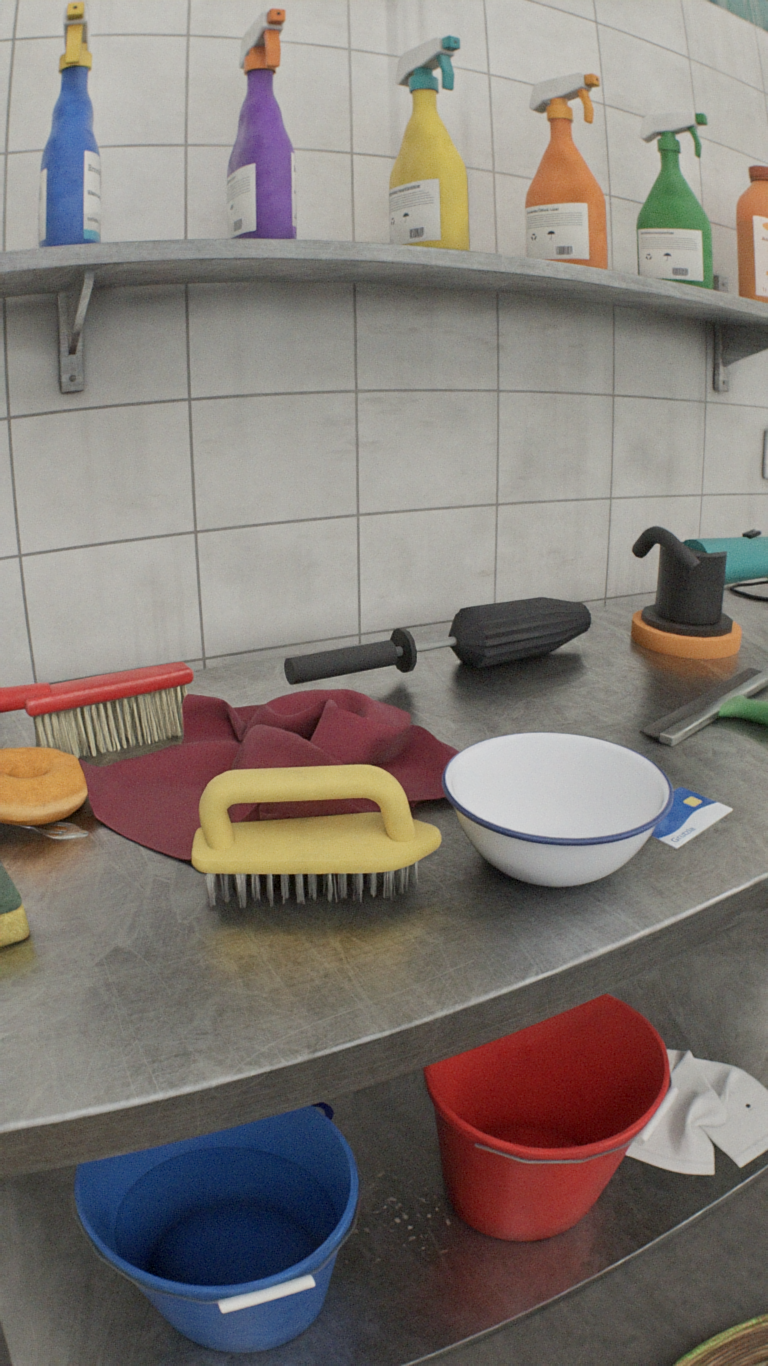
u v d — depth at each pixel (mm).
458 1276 840
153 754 725
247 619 1003
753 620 1122
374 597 1063
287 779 529
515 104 908
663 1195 923
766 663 953
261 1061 408
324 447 972
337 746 667
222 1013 443
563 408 1088
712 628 978
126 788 691
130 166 768
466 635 926
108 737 759
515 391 1050
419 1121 1100
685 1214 885
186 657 987
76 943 498
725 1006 1270
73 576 901
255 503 961
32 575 881
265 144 679
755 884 540
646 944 502
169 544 935
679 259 930
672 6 931
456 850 600
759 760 712
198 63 748
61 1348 710
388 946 499
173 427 893
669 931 509
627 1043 956
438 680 917
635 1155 997
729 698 821
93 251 617
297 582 1014
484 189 937
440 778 682
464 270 768
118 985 462
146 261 639
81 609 917
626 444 1150
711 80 1004
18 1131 355
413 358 979
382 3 792
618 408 1125
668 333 1121
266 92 687
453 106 880
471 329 996
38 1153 364
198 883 565
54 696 729
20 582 878
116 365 844
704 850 580
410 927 517
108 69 713
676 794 660
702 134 1032
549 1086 1048
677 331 1126
